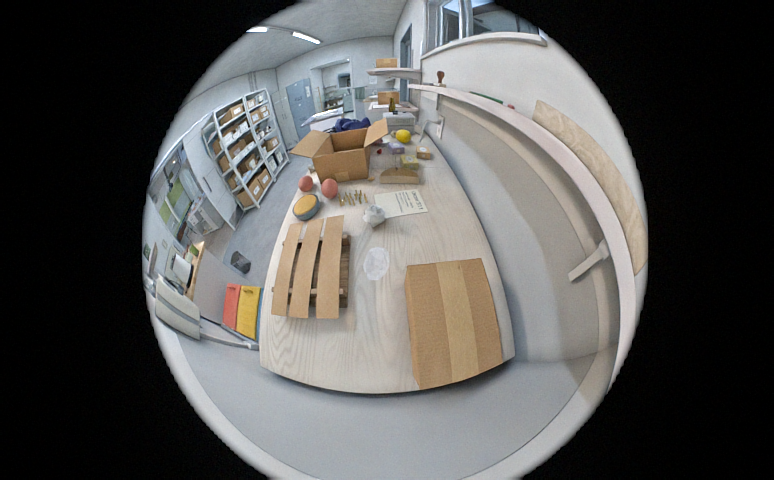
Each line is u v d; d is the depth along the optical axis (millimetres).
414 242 385
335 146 602
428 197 471
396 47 1045
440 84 274
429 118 722
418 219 423
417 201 458
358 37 870
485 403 120
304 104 1977
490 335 189
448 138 554
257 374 168
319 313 256
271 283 318
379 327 283
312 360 235
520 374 152
